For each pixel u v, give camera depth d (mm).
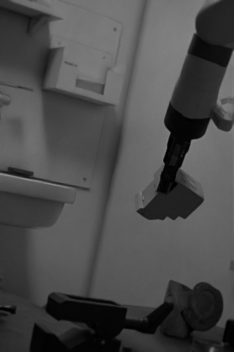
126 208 2679
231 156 2273
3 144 2516
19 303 1138
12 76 2512
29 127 2569
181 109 1176
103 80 2727
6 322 954
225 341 1105
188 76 1146
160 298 2430
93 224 2770
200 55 1122
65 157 2665
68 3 2621
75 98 2667
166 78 2621
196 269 2312
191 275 2326
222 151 2311
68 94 2599
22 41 2521
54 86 2501
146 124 2671
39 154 2602
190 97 1158
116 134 2794
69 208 2702
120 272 2639
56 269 2693
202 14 1067
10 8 2455
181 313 1116
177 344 1054
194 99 1158
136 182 2657
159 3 2740
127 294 2581
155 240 2508
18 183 2092
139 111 2721
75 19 2636
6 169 2532
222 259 2224
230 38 1071
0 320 959
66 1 2615
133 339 1073
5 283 2575
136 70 2785
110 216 2753
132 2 2782
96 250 2788
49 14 2440
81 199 2729
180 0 2634
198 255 2316
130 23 2785
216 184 2307
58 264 2696
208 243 2288
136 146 2697
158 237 2497
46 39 2575
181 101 1169
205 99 1159
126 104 2800
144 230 2568
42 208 2178
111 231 2731
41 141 2602
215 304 1149
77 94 2552
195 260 2323
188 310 1117
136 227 2609
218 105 1192
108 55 2729
